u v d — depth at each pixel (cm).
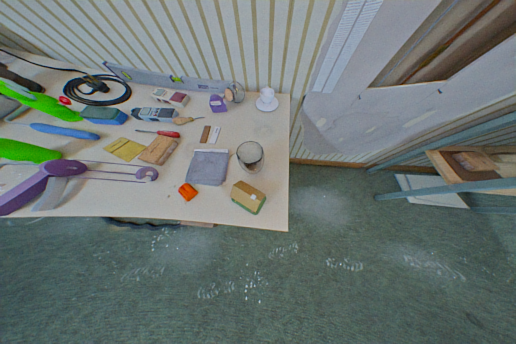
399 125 78.2
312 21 43.3
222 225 107.7
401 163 117.5
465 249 102.3
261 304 86.9
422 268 96.5
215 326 84.0
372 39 46.6
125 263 99.1
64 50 65.3
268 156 45.2
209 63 56.2
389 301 89.0
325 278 92.2
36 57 66.0
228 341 81.7
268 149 46.5
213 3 42.9
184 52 54.4
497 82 60.5
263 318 84.5
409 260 97.9
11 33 65.3
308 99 65.9
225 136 49.6
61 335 88.5
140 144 47.8
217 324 84.2
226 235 104.3
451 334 86.1
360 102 65.6
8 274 101.9
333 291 89.6
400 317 86.7
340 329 83.4
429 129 80.6
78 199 39.4
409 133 83.8
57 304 93.7
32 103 46.5
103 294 93.3
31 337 89.6
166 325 85.5
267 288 89.9
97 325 88.3
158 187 40.5
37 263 103.0
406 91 61.0
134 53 58.9
